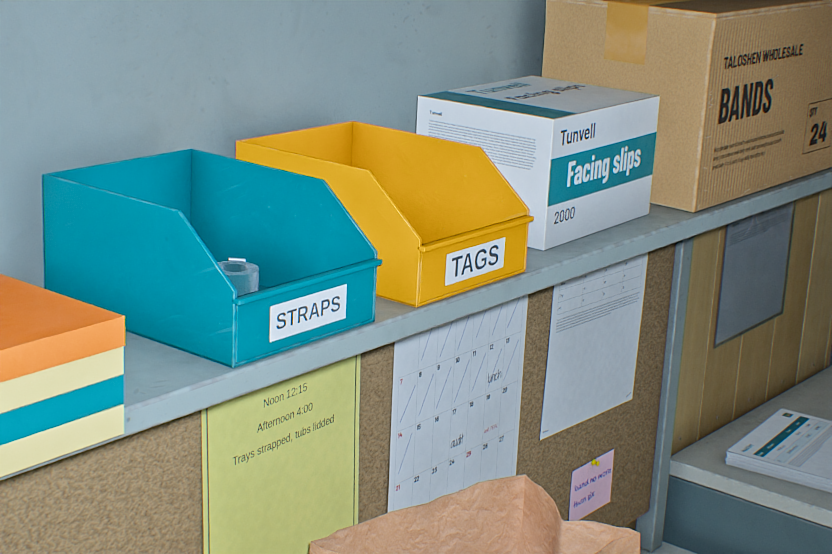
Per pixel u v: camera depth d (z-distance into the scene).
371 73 1.437
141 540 1.318
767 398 2.415
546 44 1.601
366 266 1.113
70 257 1.117
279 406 1.424
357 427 1.526
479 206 1.309
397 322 1.158
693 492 2.137
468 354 1.657
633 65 1.541
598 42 1.562
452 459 1.677
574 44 1.581
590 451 1.928
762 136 1.615
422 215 1.351
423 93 1.506
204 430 1.350
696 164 1.518
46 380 0.857
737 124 1.562
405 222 1.172
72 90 1.161
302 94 1.367
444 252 1.195
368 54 1.427
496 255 1.254
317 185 1.150
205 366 1.032
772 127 1.629
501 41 1.592
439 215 1.339
